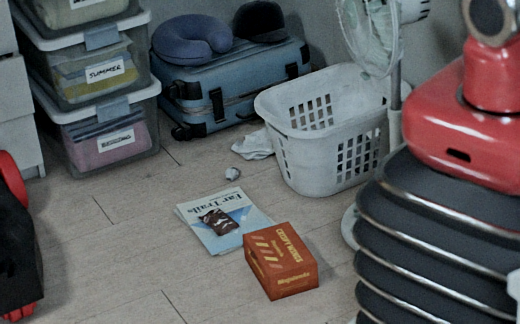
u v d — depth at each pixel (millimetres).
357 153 3233
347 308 2730
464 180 1913
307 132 2980
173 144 3514
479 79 1836
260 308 2757
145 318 2758
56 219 3186
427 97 1932
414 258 2025
